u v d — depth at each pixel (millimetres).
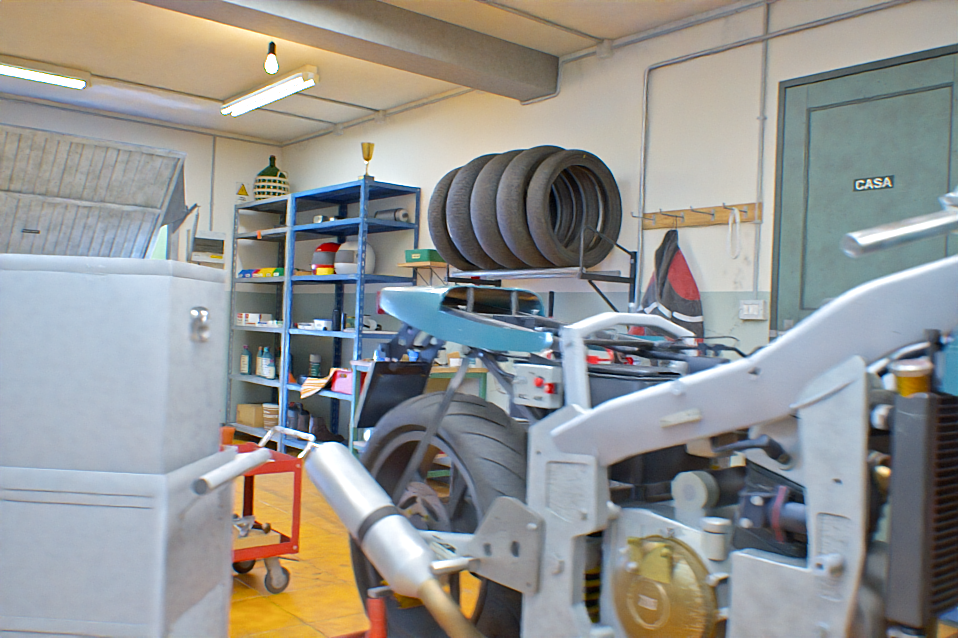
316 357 6501
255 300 7292
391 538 1596
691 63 4065
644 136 4237
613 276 4161
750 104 3807
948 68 3162
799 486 1123
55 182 6348
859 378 1007
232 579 3288
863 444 1001
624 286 4339
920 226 849
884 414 1002
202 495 1432
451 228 4477
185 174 6898
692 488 1293
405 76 5272
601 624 1404
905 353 1263
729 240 3732
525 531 1430
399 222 5662
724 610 1170
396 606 1946
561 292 4689
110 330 1367
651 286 4027
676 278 3973
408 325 1957
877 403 1120
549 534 1405
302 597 3110
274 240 7268
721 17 3925
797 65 3635
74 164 6305
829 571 991
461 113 5446
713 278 3926
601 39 4453
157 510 1356
